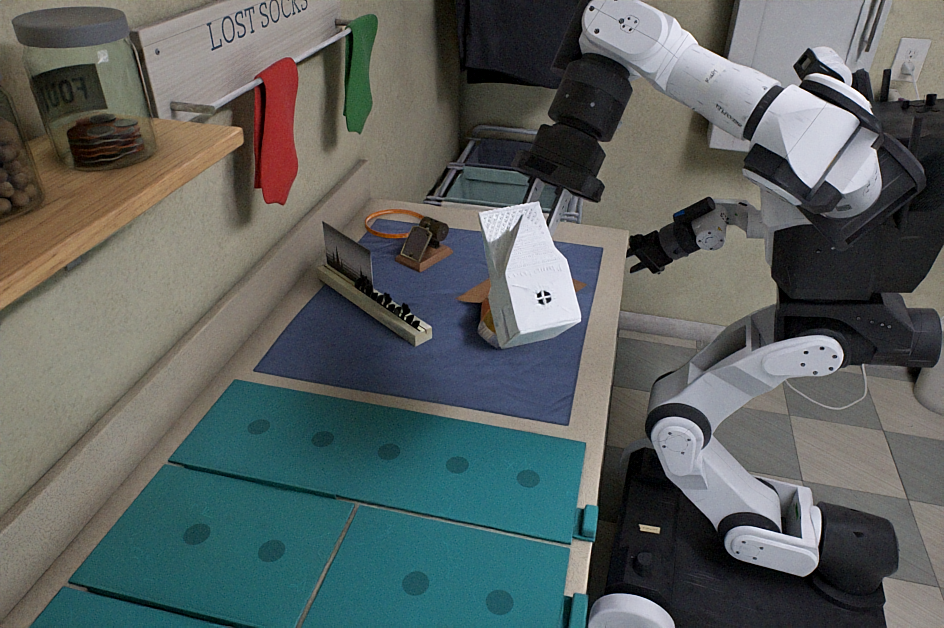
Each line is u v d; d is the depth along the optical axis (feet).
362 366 3.712
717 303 8.703
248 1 3.436
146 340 3.126
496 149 7.931
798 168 2.482
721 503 5.311
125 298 2.949
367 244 4.827
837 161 2.580
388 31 5.496
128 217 1.997
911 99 6.966
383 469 3.092
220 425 3.295
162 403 3.202
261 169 3.438
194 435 3.236
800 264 3.921
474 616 2.517
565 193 2.818
